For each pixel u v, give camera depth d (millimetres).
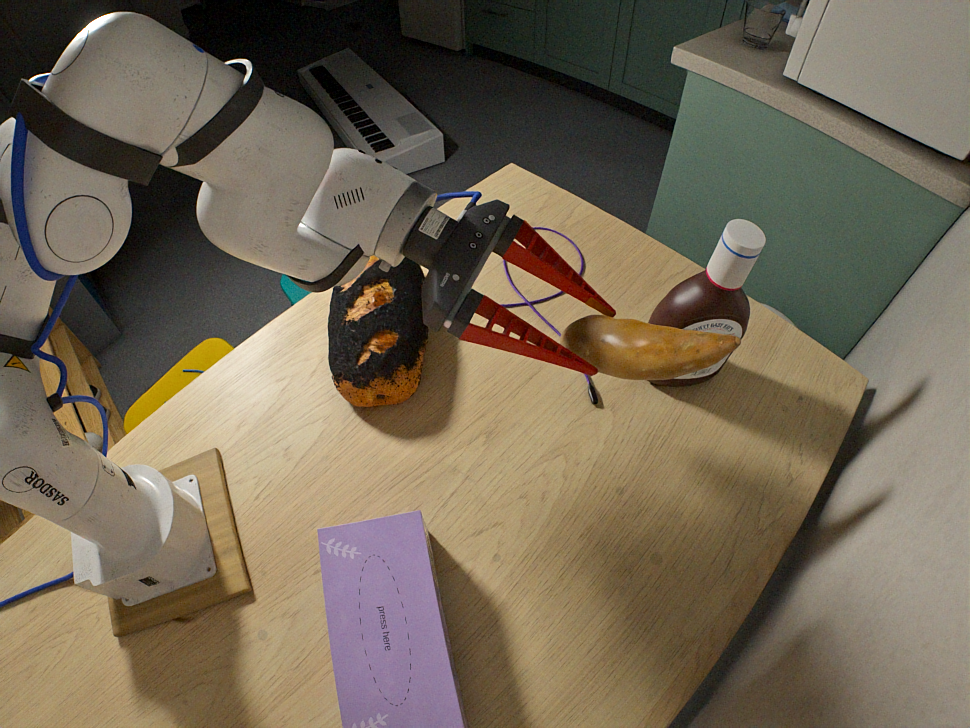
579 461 568
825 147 779
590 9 2103
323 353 660
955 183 638
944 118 629
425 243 425
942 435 341
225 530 515
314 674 443
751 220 1004
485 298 427
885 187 735
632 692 428
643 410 602
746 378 624
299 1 3823
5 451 273
